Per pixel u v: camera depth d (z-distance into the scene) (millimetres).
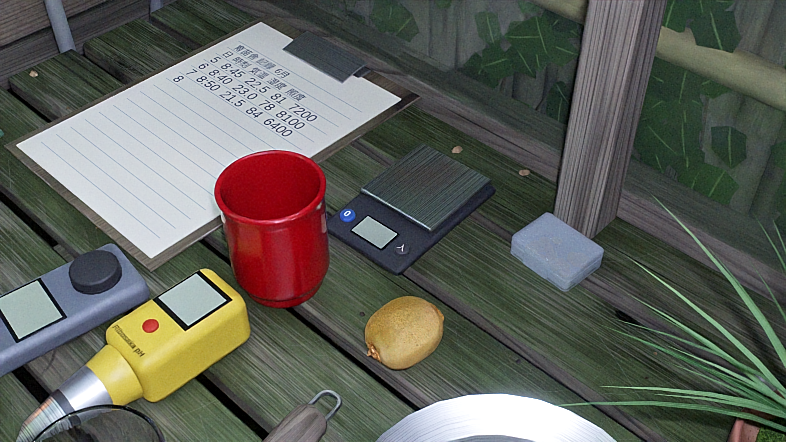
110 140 805
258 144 799
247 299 669
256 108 839
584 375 615
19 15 906
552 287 675
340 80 869
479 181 733
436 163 750
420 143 805
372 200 730
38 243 715
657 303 663
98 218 731
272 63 895
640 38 585
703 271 686
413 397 614
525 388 607
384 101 846
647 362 623
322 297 670
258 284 634
